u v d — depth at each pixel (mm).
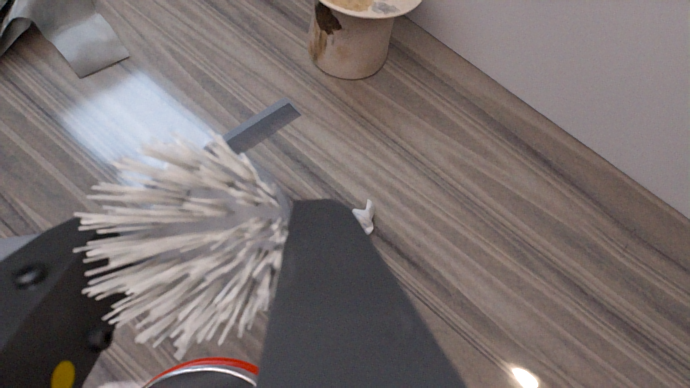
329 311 84
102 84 484
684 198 518
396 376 71
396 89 545
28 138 445
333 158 491
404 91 546
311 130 502
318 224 108
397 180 493
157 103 485
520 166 527
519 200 507
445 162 512
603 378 437
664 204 537
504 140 539
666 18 405
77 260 106
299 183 472
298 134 497
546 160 537
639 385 440
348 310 84
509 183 514
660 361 454
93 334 108
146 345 385
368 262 95
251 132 486
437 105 545
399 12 432
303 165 482
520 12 490
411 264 454
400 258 455
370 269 93
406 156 507
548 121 563
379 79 548
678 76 432
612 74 472
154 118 477
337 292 88
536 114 564
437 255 463
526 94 559
